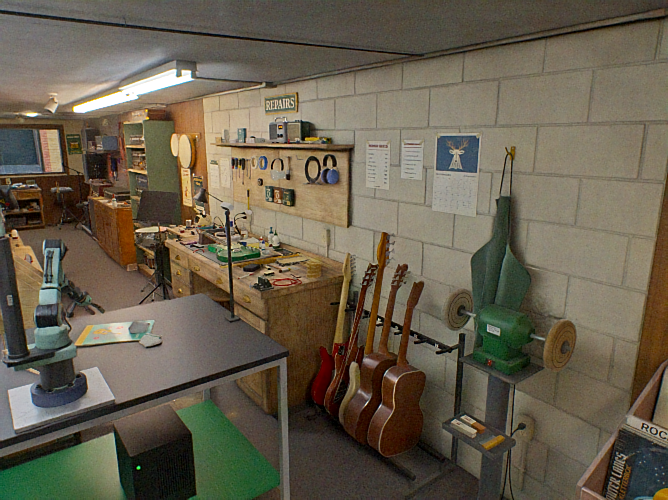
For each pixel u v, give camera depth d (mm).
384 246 2666
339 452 2717
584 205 1863
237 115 4184
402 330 2522
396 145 2651
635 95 1669
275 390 2953
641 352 1767
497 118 2124
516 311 1889
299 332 2982
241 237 4173
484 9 1509
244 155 4110
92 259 7066
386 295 2896
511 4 1453
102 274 6285
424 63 2410
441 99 2355
